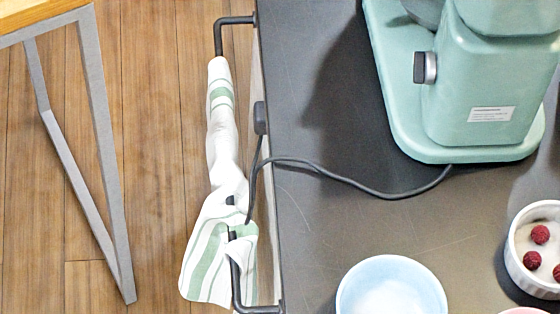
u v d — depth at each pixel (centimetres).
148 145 243.6
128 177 240.5
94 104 162.4
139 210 237.1
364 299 126.0
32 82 236.1
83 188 236.8
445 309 120.4
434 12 129.6
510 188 132.4
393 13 139.6
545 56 114.1
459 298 126.8
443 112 125.0
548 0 105.2
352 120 137.1
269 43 142.4
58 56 254.4
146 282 230.2
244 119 245.4
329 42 142.1
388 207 132.0
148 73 251.4
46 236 235.5
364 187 132.4
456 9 115.4
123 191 239.2
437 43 121.9
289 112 138.0
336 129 136.7
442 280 127.8
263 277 203.1
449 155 131.3
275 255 174.0
